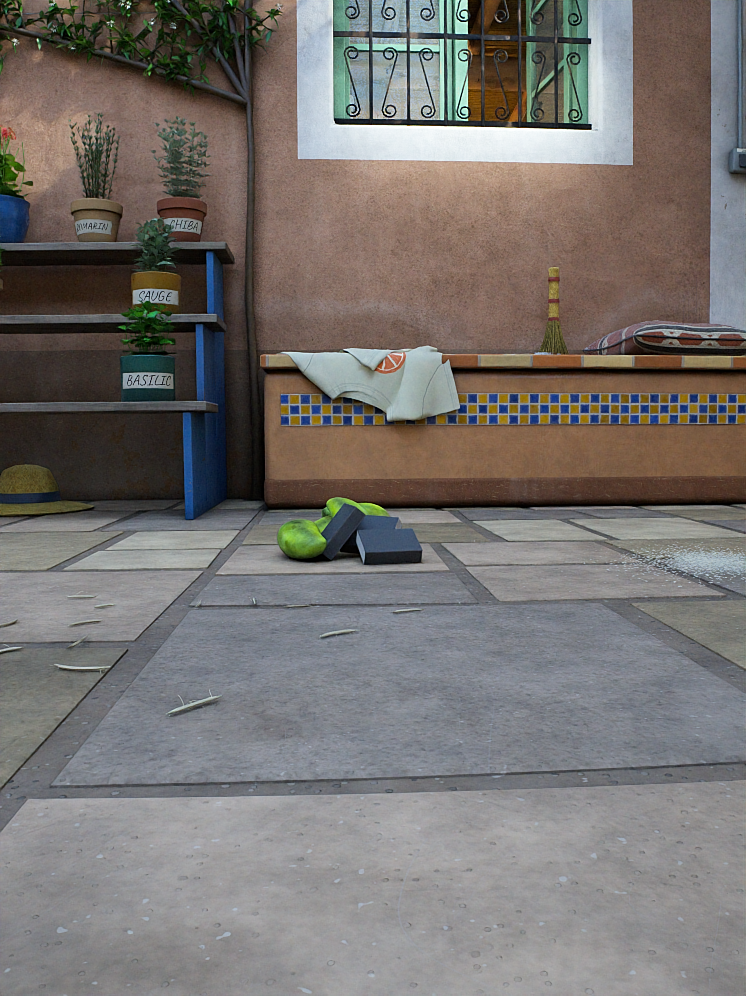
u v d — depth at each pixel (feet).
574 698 2.149
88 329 7.662
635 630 2.886
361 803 1.544
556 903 1.199
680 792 1.569
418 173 8.796
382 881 1.268
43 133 8.542
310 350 8.886
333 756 1.773
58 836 1.410
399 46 9.233
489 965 1.057
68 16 8.448
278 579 3.966
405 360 7.470
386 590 3.669
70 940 1.110
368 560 4.364
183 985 1.019
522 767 1.709
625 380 7.698
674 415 7.744
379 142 8.744
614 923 1.145
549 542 5.242
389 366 7.465
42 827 1.442
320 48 8.627
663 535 5.553
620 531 5.801
